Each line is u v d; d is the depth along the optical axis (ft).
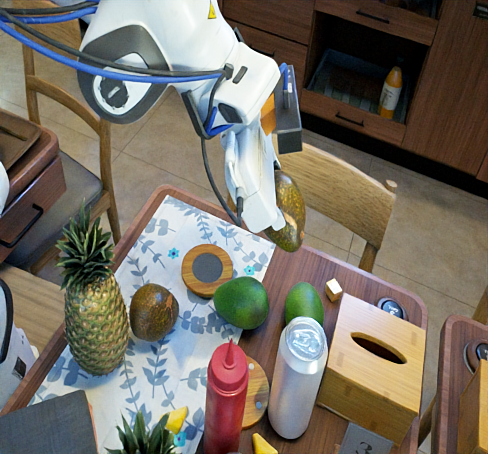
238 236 2.965
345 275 2.853
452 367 2.517
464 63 6.429
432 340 5.653
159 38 1.562
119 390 2.251
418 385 2.108
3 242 3.056
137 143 7.493
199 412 2.221
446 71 6.578
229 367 1.723
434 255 6.560
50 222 4.158
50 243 4.118
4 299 2.299
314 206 3.417
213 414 1.826
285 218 2.030
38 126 3.379
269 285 2.748
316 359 1.849
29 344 2.764
